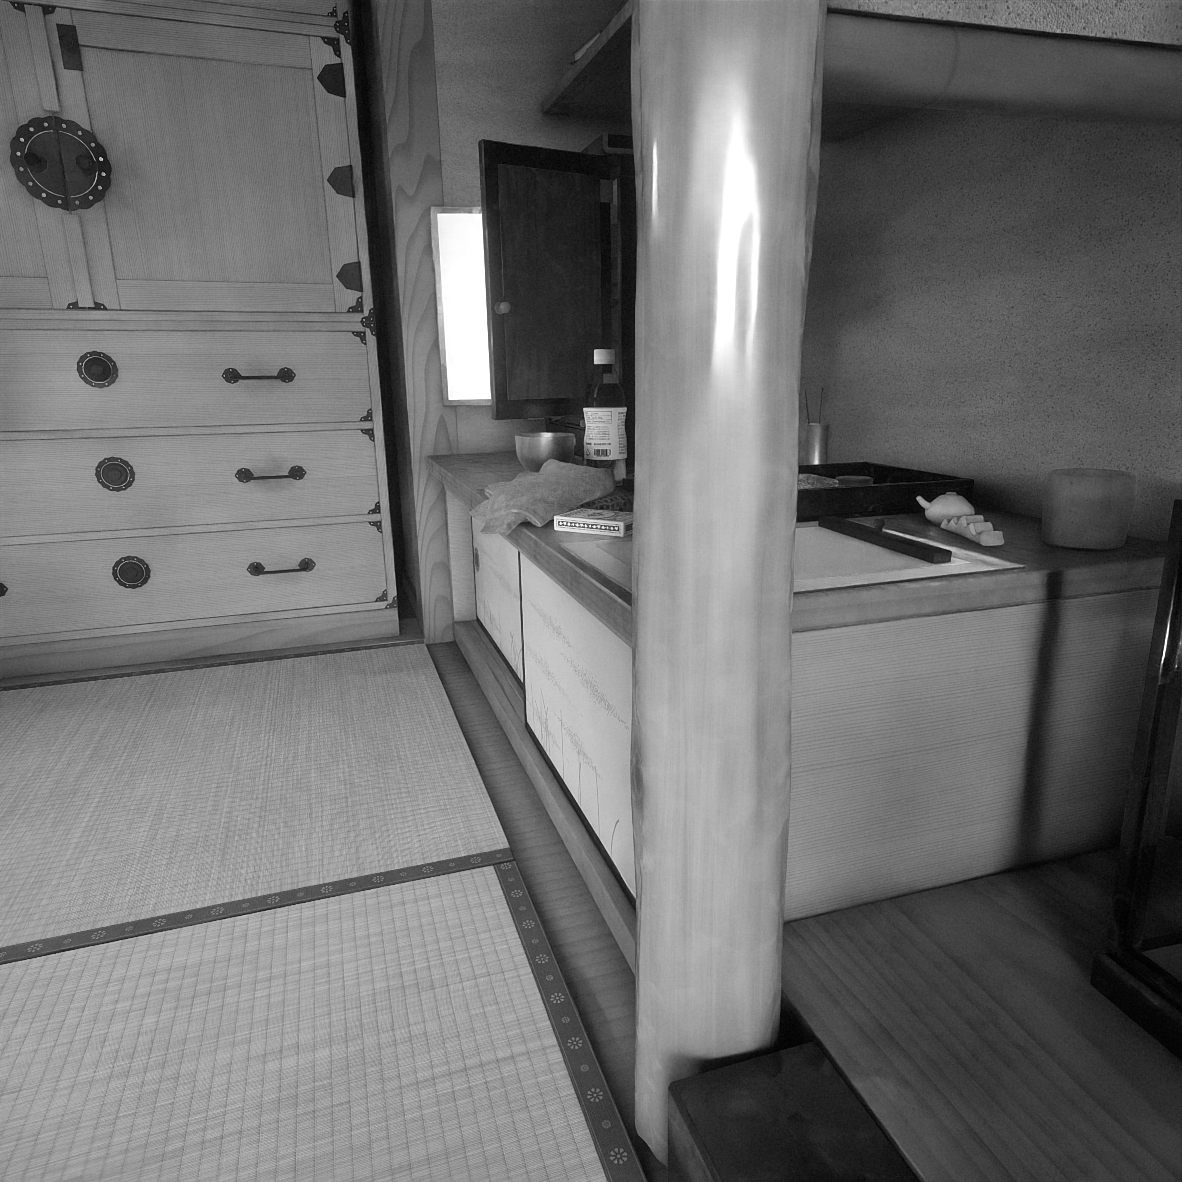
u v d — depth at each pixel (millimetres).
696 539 524
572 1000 835
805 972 697
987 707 777
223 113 1632
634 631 589
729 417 504
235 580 1834
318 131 1685
